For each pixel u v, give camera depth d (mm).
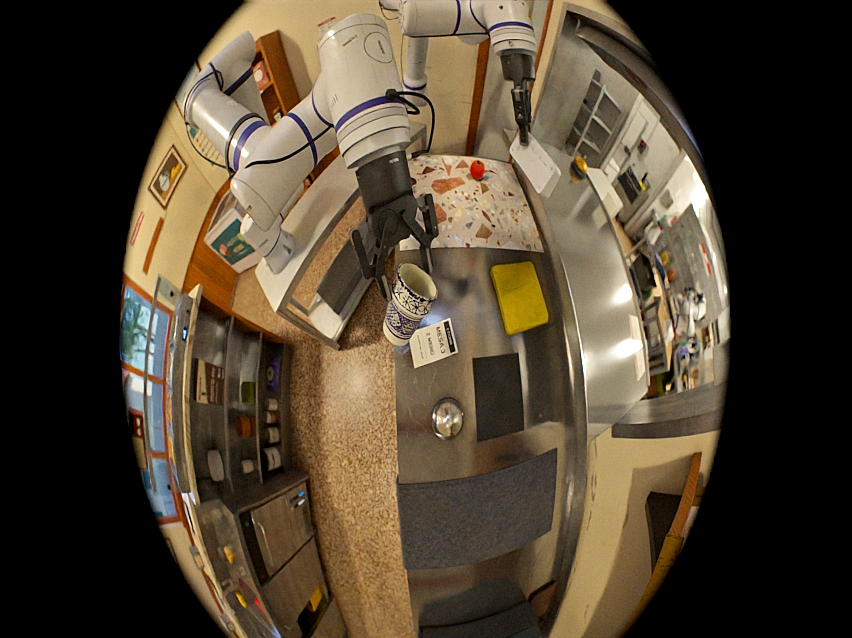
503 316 489
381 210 218
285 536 618
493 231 566
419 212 584
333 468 1170
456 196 603
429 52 709
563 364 461
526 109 209
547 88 308
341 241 1645
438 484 395
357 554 980
